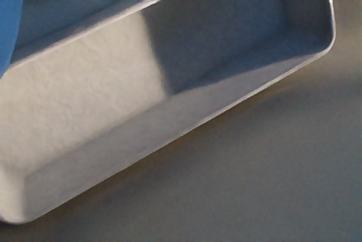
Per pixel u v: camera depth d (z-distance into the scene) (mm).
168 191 483
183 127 497
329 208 381
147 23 510
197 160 514
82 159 505
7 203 459
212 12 543
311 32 568
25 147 502
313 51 548
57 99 496
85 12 477
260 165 465
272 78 522
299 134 486
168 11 516
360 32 642
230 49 577
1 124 479
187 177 493
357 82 533
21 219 443
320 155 444
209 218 424
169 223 438
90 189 543
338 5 758
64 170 497
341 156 432
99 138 531
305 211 388
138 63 525
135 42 512
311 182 416
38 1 451
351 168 413
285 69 533
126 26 500
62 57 480
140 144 495
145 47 521
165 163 533
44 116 497
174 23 526
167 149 558
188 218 435
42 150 513
